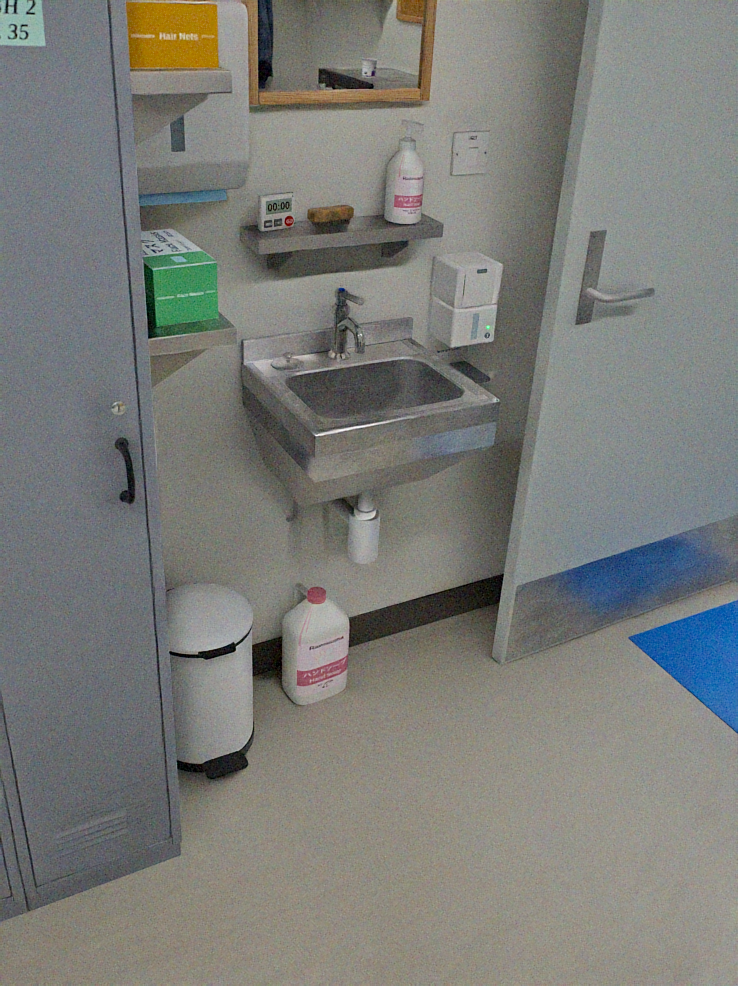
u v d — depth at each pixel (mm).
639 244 2023
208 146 1611
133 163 1244
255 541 2207
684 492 2525
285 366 1936
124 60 1181
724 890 1924
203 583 2116
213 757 2104
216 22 1254
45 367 1316
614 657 2537
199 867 1905
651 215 2002
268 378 1898
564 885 1914
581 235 1930
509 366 2324
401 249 1949
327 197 1890
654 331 2173
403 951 1771
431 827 2021
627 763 2210
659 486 2457
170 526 2078
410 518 2406
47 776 1655
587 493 2322
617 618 2639
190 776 2107
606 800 2111
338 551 2343
